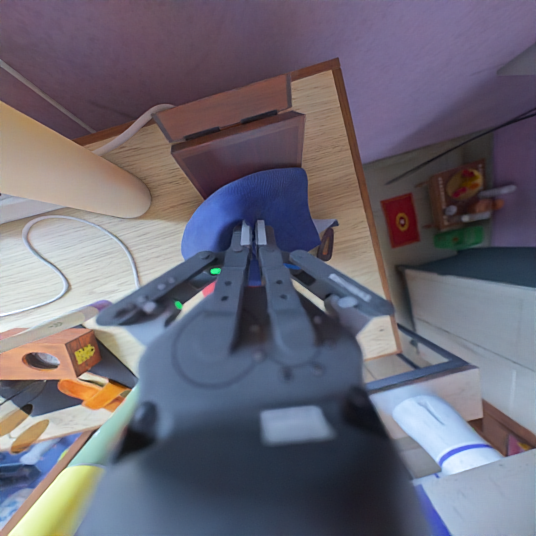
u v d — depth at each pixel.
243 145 0.090
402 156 0.715
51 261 0.203
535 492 0.069
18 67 0.145
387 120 0.402
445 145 0.729
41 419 0.289
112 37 0.143
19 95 0.165
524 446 0.800
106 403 0.245
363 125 0.395
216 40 0.164
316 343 0.051
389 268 0.964
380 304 0.060
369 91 0.290
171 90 0.199
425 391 0.460
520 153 0.646
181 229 0.199
